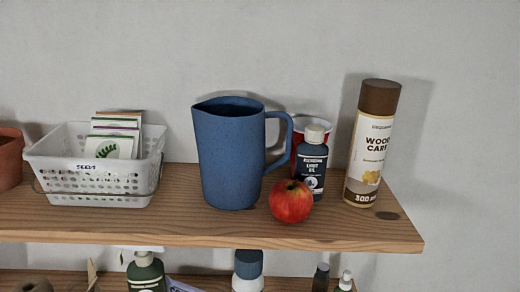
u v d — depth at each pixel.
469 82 0.632
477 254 0.810
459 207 0.752
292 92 0.639
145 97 0.641
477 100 0.647
